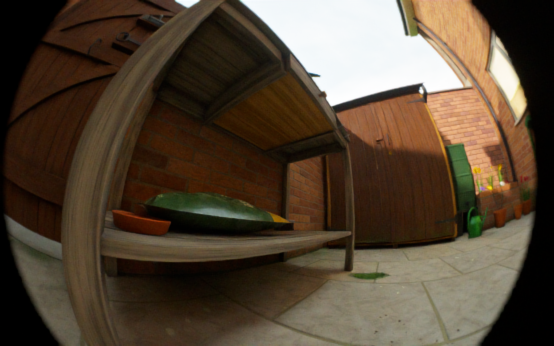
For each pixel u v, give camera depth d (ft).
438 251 2.195
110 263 1.019
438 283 0.942
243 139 3.003
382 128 5.028
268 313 1.181
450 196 2.876
